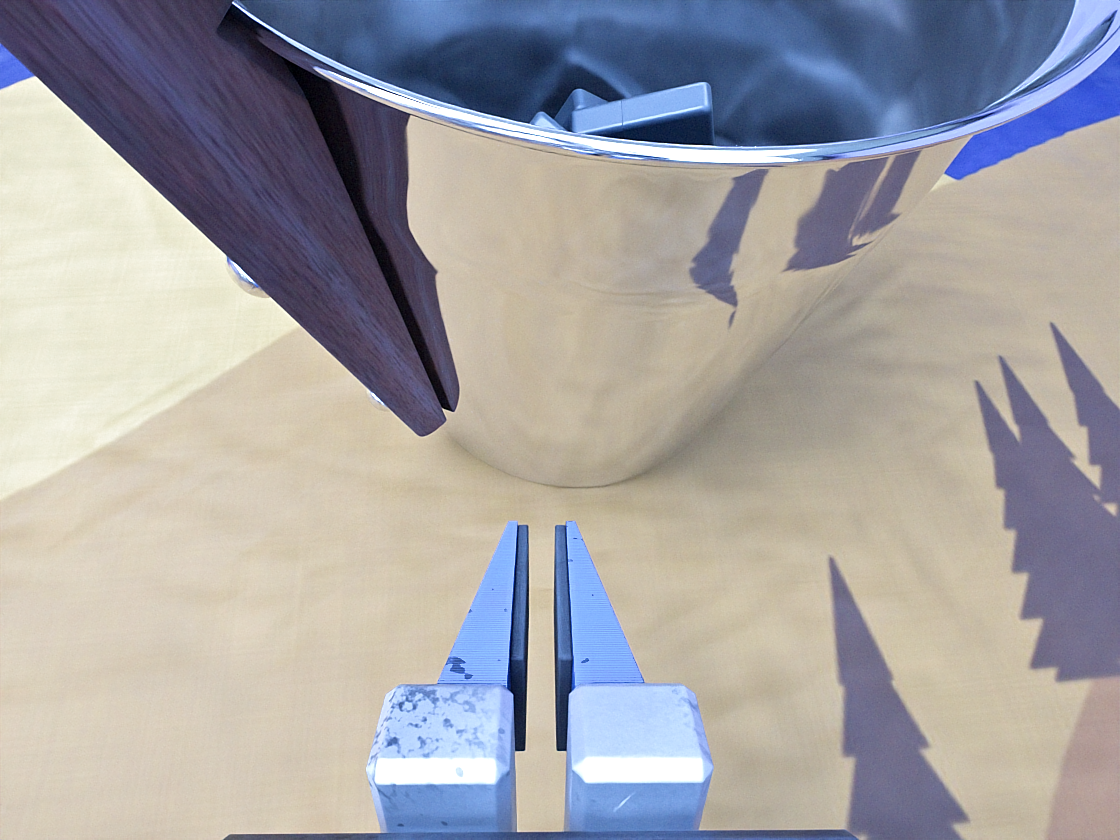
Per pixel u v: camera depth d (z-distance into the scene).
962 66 0.153
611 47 0.249
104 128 0.082
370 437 0.269
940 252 0.337
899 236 0.340
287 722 0.219
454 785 0.063
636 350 0.142
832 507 0.267
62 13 0.070
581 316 0.128
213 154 0.095
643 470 0.257
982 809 0.219
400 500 0.257
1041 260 0.338
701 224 0.101
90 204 0.318
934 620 0.248
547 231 0.106
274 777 0.211
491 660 0.079
